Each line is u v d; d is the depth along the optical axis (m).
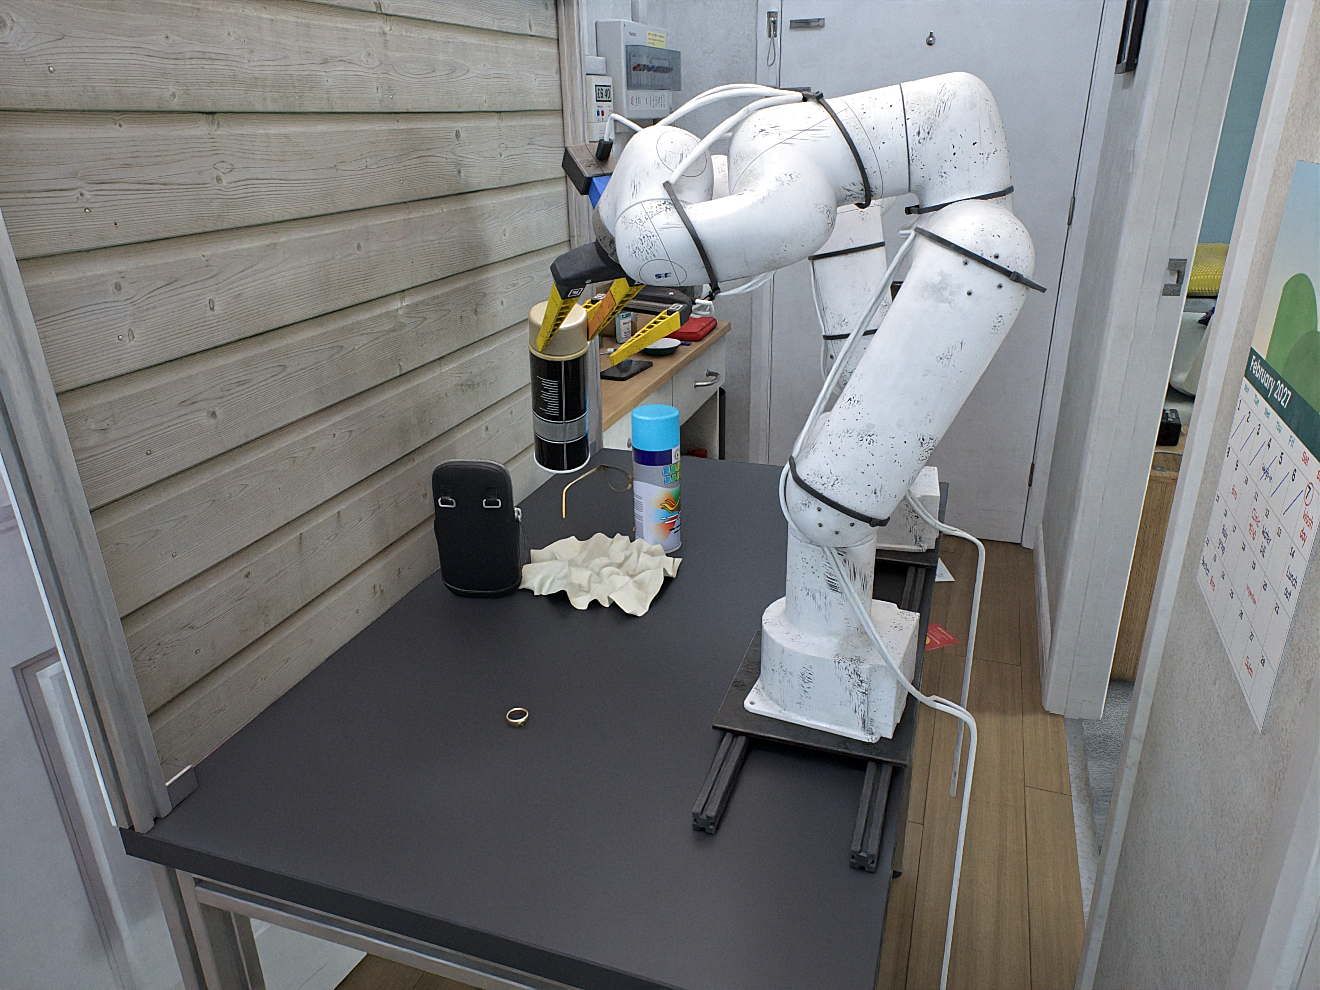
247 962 0.874
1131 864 1.162
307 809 0.798
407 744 0.876
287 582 0.946
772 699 0.871
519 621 1.084
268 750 0.874
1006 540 3.011
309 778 0.835
